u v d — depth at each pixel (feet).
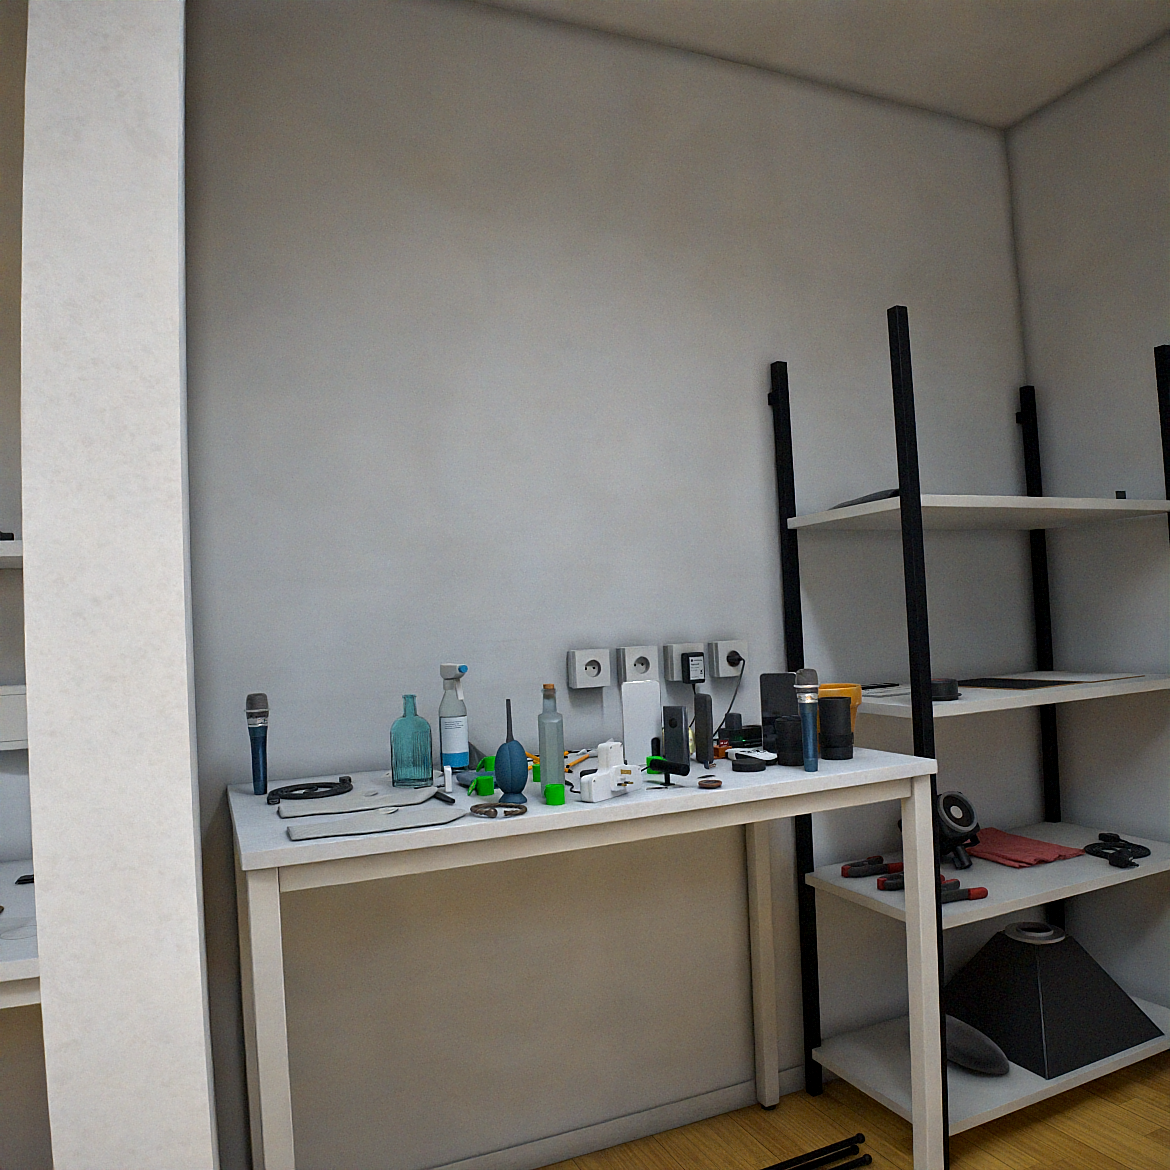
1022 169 8.590
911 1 6.769
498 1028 6.297
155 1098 1.964
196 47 5.831
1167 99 7.205
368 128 6.263
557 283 6.770
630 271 7.017
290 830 4.149
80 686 1.955
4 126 5.361
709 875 7.015
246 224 5.910
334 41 6.196
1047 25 7.073
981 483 8.352
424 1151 6.046
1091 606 8.100
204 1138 1.998
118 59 2.042
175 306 2.070
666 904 6.858
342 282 6.142
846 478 7.732
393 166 6.321
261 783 5.293
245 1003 5.504
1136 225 7.538
